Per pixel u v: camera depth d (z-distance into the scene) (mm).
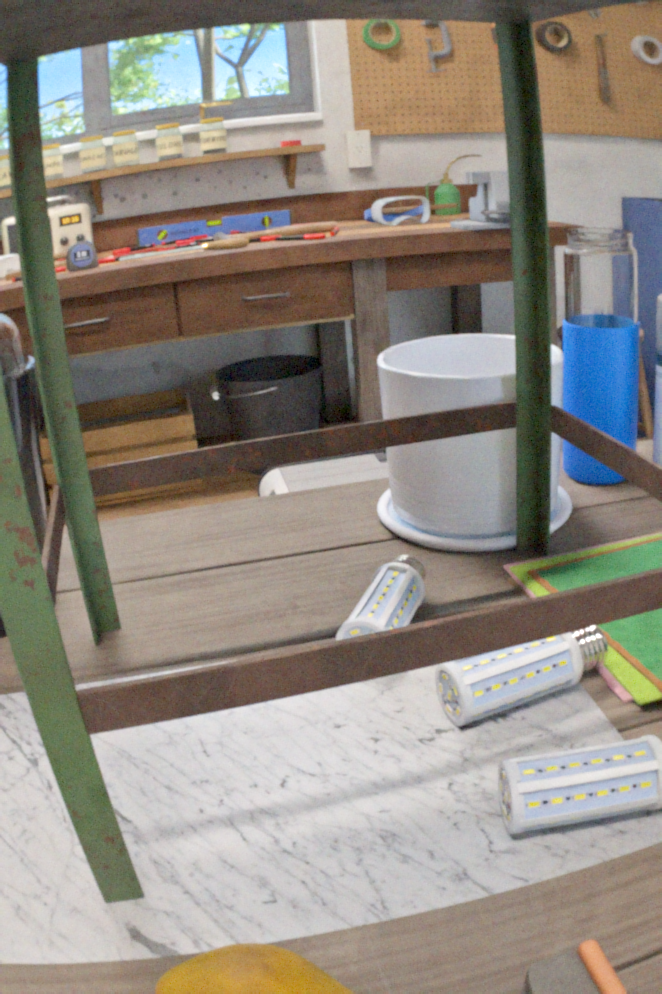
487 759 426
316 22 2207
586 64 2386
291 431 2175
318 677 324
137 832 392
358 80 2291
